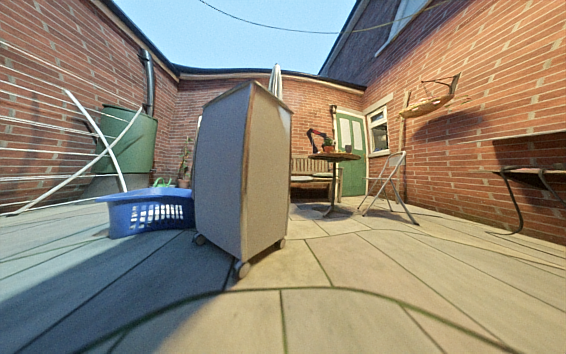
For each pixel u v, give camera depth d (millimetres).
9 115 1413
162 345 357
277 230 708
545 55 1515
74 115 1570
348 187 2827
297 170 2678
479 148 1555
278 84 1808
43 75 1518
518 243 1224
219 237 564
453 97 1580
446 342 434
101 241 770
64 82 1572
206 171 645
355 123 2981
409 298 493
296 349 332
